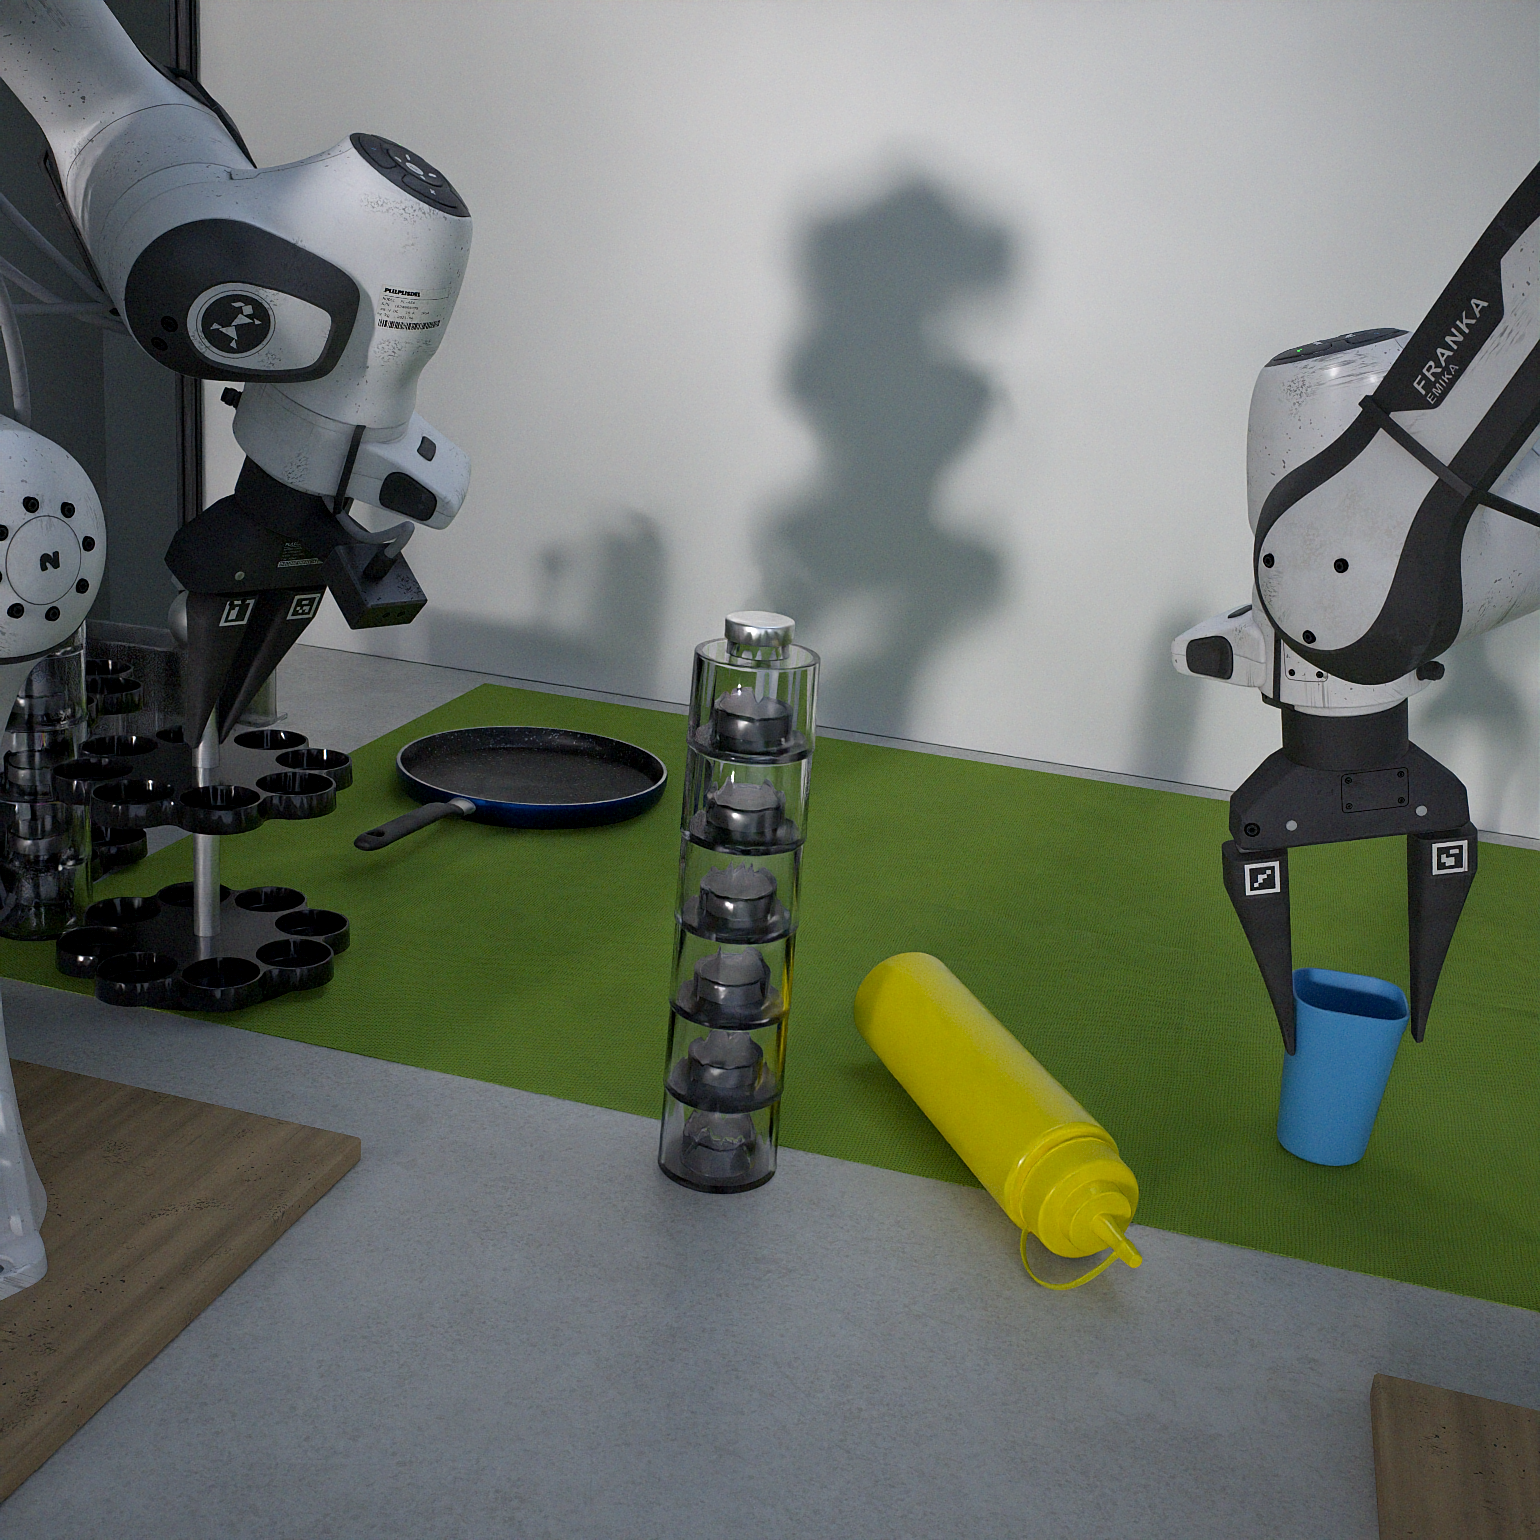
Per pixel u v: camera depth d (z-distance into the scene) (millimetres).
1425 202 1555
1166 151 1601
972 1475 745
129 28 2074
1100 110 1608
